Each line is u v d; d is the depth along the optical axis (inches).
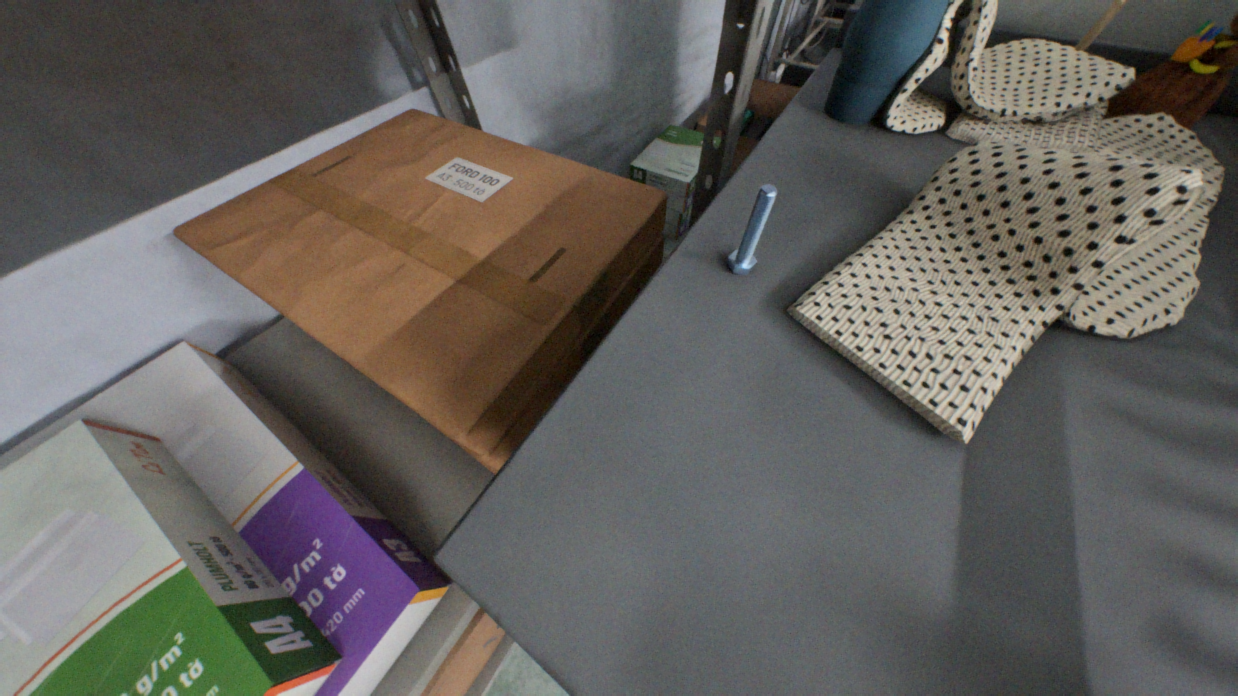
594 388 5.51
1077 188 5.30
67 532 9.05
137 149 13.29
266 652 7.90
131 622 7.98
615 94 36.64
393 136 16.88
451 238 12.55
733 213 7.95
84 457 10.15
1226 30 10.10
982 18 8.37
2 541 8.95
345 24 16.67
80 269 13.39
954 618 3.85
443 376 9.36
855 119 10.09
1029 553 4.18
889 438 4.99
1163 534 4.27
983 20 8.41
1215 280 6.58
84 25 11.39
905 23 8.15
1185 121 9.07
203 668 7.52
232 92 14.65
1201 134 9.59
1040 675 3.59
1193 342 5.82
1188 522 4.34
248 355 17.02
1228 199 7.96
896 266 6.48
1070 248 5.35
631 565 4.18
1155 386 5.38
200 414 13.08
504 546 4.31
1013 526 4.34
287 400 15.63
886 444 4.94
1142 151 8.47
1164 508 4.43
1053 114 8.72
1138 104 9.33
